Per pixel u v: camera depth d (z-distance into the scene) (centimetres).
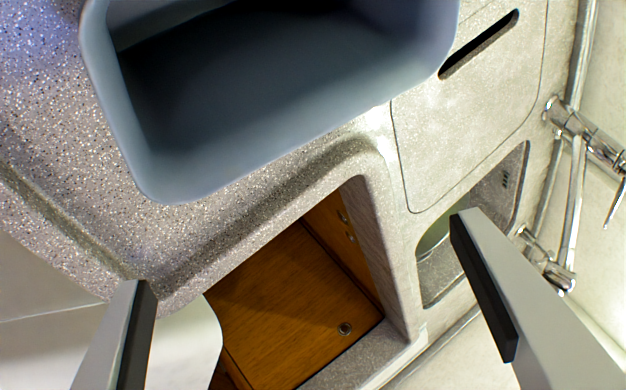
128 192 38.8
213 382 236.1
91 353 7.7
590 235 110.3
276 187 50.0
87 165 34.6
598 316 128.7
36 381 52.3
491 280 7.6
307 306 128.4
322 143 50.5
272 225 48.8
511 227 118.1
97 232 39.1
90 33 15.6
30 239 31.3
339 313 125.1
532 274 7.3
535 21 62.4
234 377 122.6
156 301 9.6
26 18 24.6
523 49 65.0
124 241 41.7
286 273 135.3
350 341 120.1
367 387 129.0
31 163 31.0
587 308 132.7
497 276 7.5
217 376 234.2
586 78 82.4
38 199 32.3
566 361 5.7
